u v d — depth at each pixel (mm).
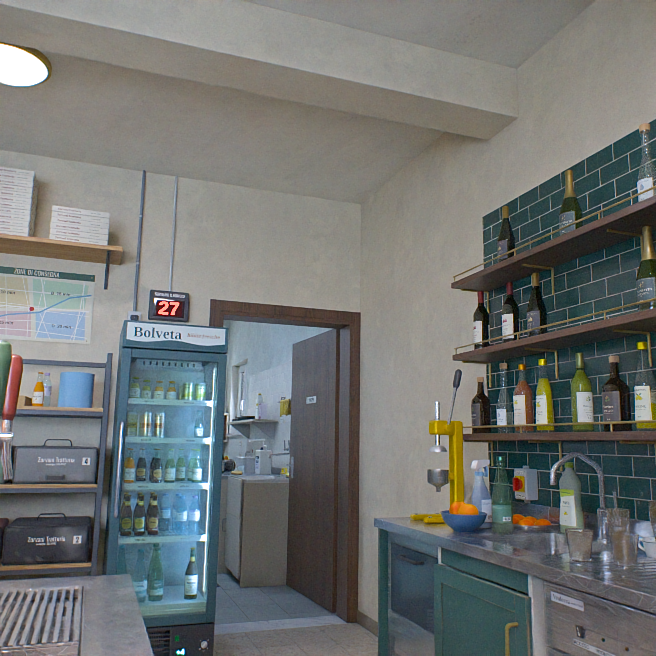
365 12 2785
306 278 4768
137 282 4316
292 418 5795
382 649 2799
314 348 5450
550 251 2567
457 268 3576
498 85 3124
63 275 4182
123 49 2641
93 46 2624
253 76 2821
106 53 2670
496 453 3087
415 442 3887
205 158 4251
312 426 5345
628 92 2475
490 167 3340
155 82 3357
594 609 1678
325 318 4757
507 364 3058
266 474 6478
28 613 1208
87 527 3560
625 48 2507
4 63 3064
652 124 2340
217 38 2651
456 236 3613
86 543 3546
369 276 4754
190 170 4444
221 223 4610
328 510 4908
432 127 3248
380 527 2820
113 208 4364
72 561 3511
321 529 4999
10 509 3873
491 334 3201
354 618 4479
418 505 3793
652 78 2369
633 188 2402
